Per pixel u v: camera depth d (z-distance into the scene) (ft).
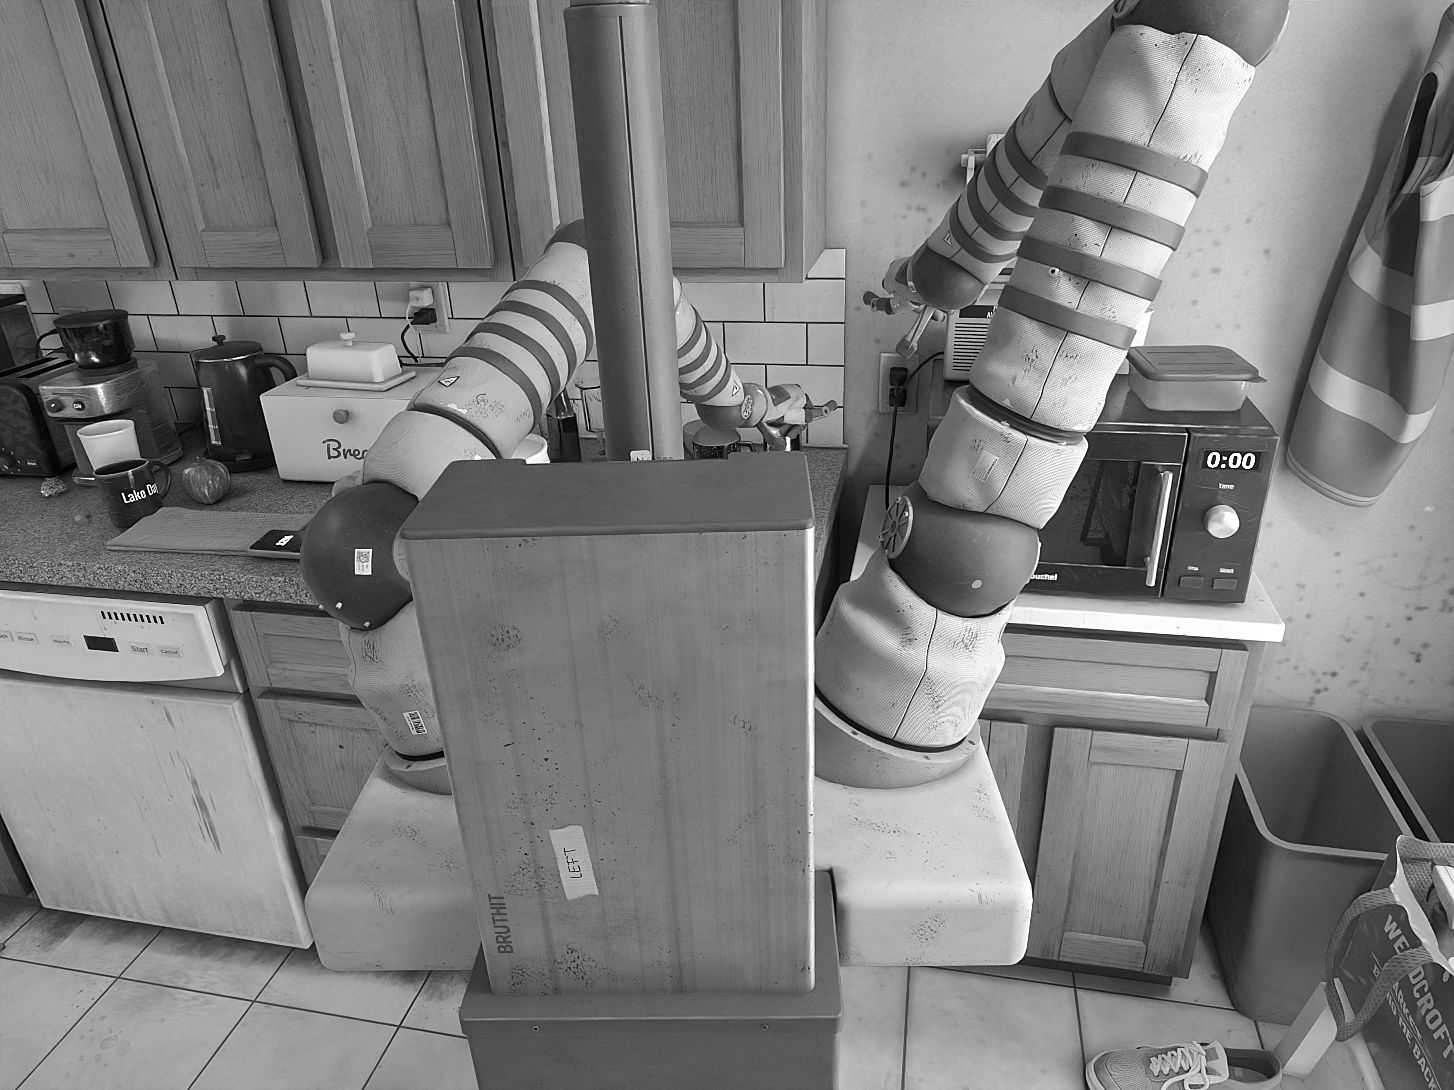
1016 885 2.284
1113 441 4.415
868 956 2.352
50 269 5.629
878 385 5.944
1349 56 4.763
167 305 6.708
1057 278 2.185
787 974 2.024
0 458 6.028
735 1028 2.012
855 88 5.274
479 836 1.883
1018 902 2.274
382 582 2.471
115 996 6.271
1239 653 4.682
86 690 5.482
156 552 5.120
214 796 5.639
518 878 1.927
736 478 1.753
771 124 4.430
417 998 6.171
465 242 4.969
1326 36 4.748
